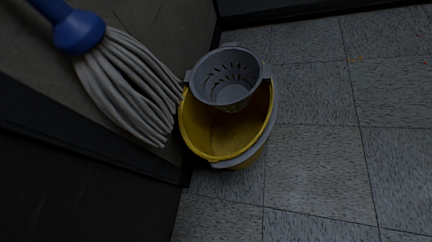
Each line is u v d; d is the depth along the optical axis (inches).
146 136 14.74
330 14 35.51
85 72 10.14
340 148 24.43
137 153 16.83
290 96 29.96
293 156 25.63
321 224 21.38
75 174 12.76
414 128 23.15
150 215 20.75
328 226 21.12
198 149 19.99
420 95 24.63
